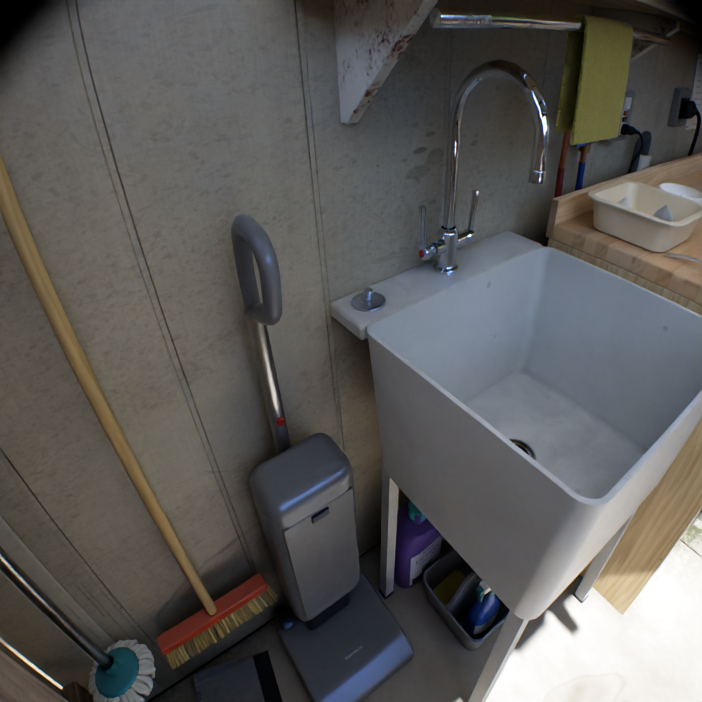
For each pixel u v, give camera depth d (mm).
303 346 852
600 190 914
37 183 476
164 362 695
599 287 887
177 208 594
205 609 988
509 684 1106
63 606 796
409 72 697
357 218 783
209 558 985
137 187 549
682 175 1269
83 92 458
